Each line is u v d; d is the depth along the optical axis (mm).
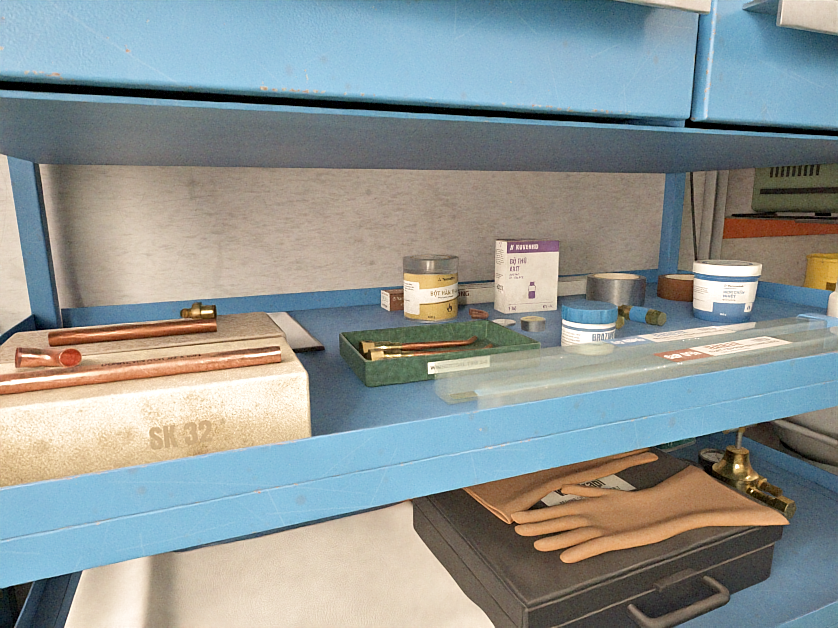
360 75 333
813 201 1104
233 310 902
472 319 859
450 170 1028
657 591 629
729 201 1306
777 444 1354
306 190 937
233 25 303
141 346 459
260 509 357
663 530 649
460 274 1076
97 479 317
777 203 1173
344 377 581
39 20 271
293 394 384
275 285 948
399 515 851
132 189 841
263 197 914
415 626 632
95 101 299
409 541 789
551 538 630
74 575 743
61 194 808
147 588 651
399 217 1008
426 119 371
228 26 302
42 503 309
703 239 1275
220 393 366
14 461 328
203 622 645
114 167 827
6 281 803
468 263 1079
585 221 1163
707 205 1258
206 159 706
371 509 897
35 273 768
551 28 374
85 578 675
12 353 439
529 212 1108
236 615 657
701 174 1258
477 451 413
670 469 823
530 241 889
